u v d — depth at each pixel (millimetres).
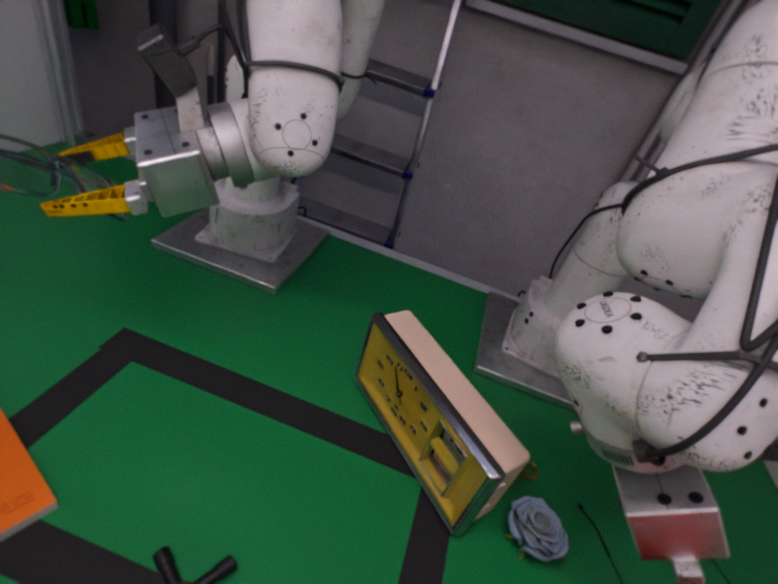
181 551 375
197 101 385
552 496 509
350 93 607
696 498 281
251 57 355
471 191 1558
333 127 393
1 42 701
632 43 1226
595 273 579
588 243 575
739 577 490
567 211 1511
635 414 249
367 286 738
